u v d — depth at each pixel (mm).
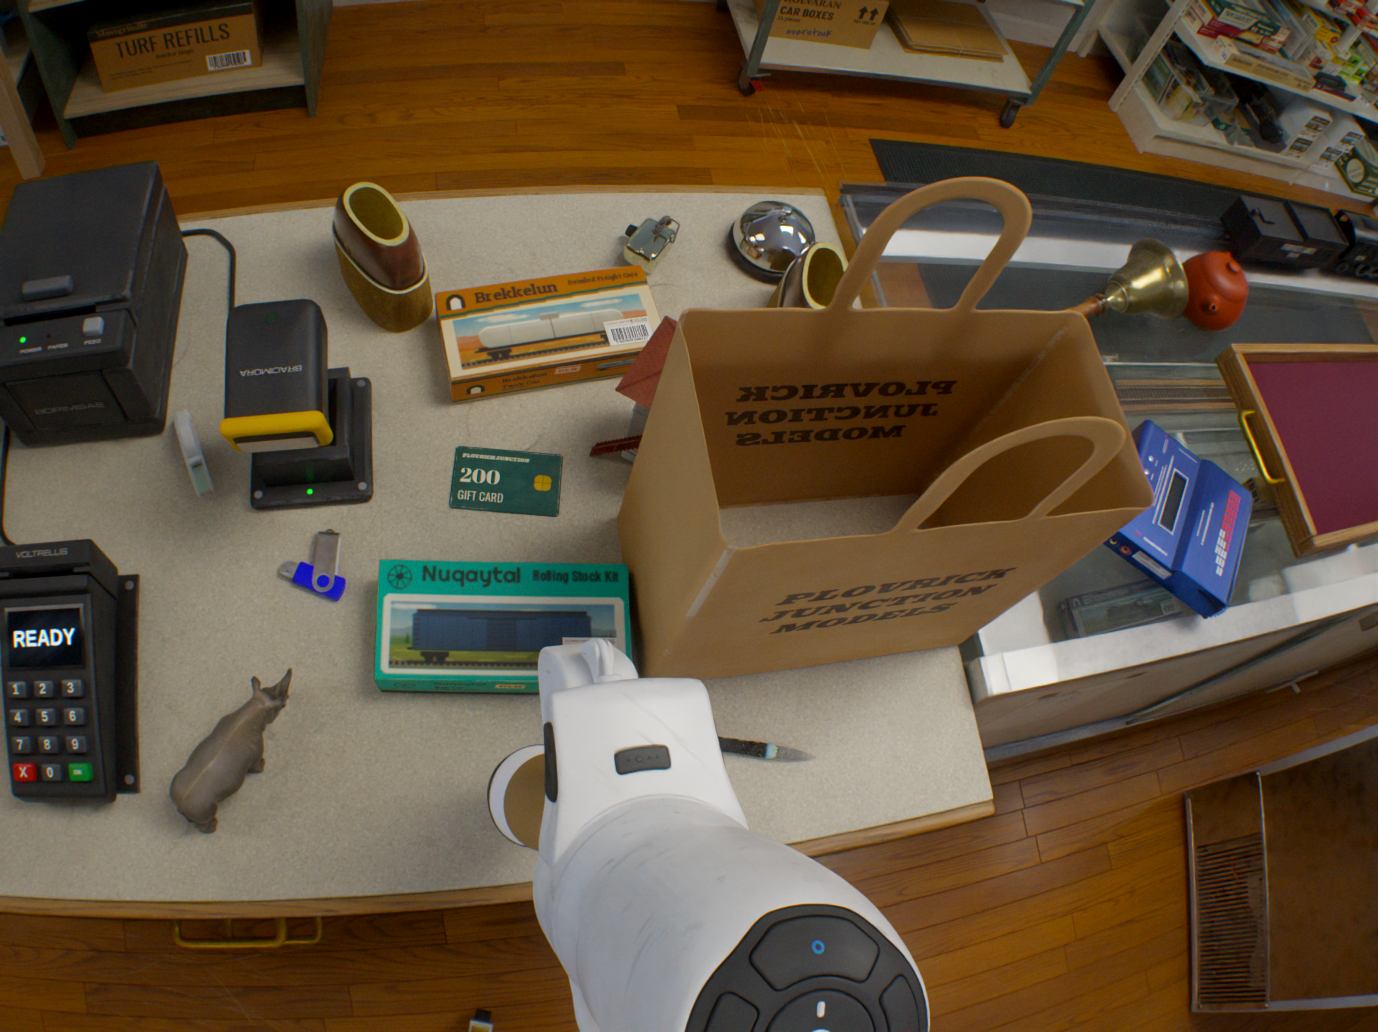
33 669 539
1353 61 2414
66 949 1211
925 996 224
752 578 500
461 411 756
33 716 533
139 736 594
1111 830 1670
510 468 741
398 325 765
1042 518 495
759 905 225
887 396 633
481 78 2182
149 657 620
